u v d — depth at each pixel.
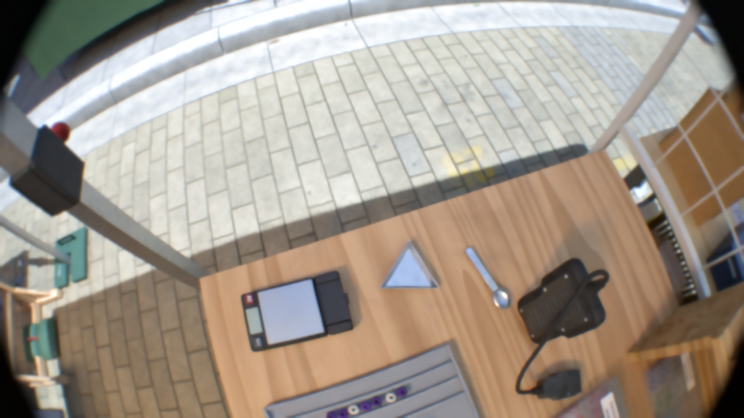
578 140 1.442
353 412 0.360
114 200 1.342
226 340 0.409
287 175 1.369
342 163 1.386
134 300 1.159
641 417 0.340
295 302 0.409
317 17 1.707
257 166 1.389
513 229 0.466
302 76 1.593
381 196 1.327
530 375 0.386
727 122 0.336
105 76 1.563
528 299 0.391
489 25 1.779
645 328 0.397
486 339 0.408
